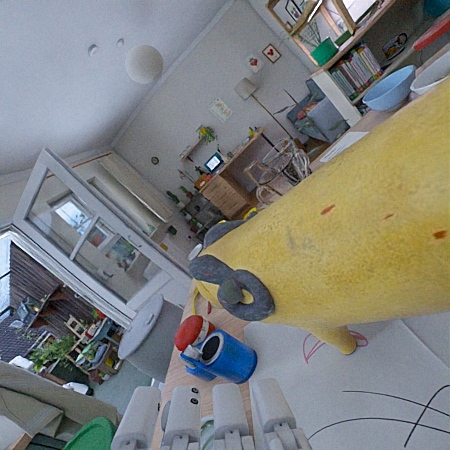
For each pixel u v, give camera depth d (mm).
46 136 2126
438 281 82
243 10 3031
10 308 4028
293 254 124
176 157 4174
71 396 871
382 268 92
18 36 1291
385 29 1251
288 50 3251
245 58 3342
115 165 3390
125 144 4102
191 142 4042
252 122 3831
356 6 1639
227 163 3481
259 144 3989
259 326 290
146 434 74
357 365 160
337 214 105
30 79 1510
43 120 1913
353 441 130
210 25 3126
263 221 153
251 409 201
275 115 3750
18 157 1977
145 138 4042
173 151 4128
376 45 1287
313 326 149
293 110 3559
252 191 4273
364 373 152
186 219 4556
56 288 3514
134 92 3175
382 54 1306
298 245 121
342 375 163
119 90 2741
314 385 175
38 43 1387
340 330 154
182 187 4304
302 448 65
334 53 1172
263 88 3564
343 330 157
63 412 833
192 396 93
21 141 1864
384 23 1240
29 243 1946
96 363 2928
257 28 3134
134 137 4039
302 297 127
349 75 1186
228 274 161
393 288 93
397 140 88
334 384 163
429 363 129
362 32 1060
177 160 4198
